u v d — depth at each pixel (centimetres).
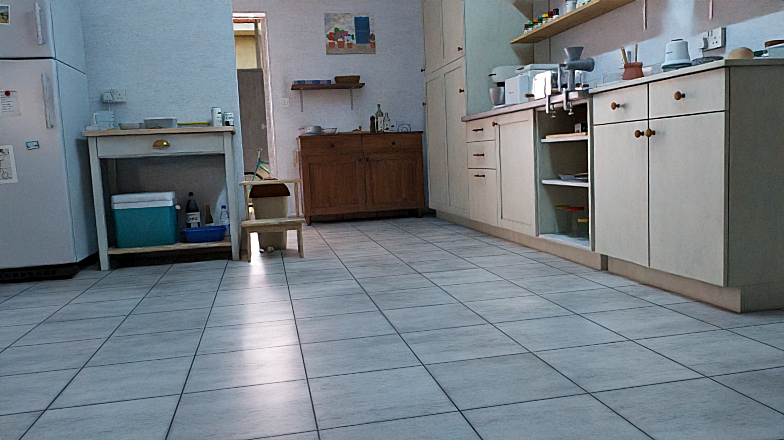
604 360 179.6
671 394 153.1
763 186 218.8
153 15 417.0
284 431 142.7
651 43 338.4
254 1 592.9
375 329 223.2
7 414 160.7
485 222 447.5
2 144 340.7
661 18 328.7
